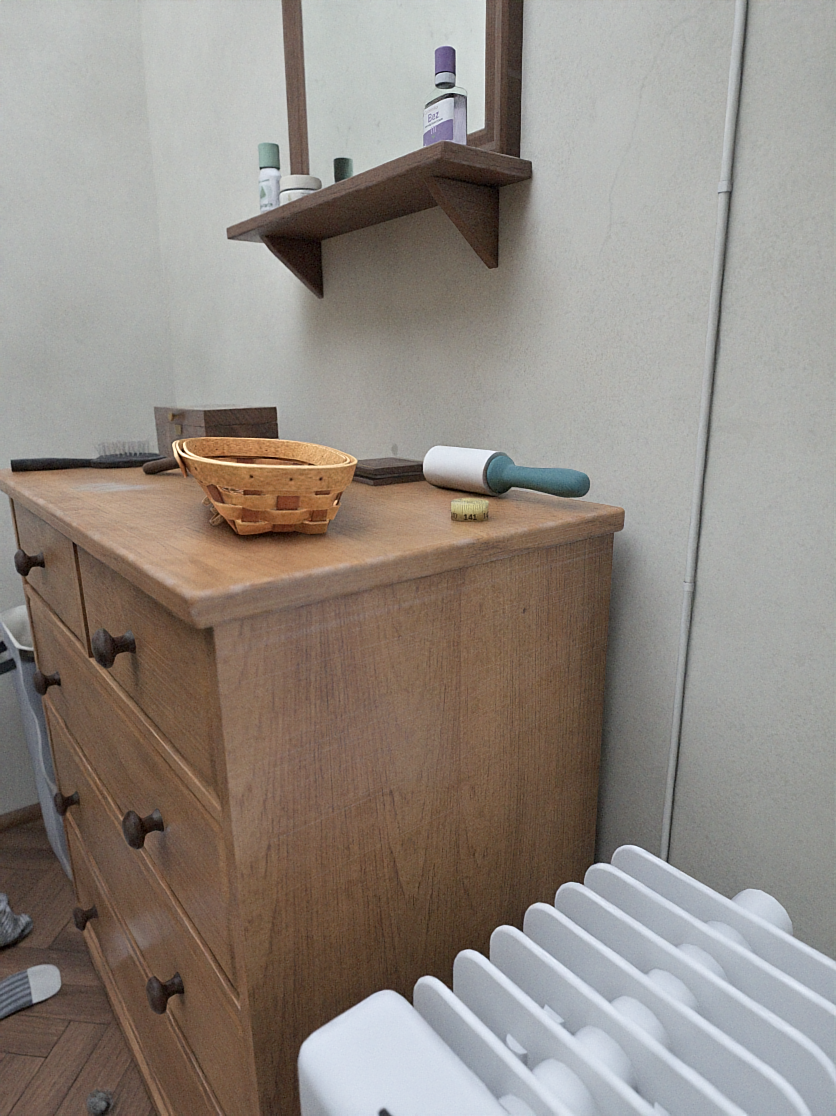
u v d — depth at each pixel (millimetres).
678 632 726
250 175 1260
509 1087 453
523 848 753
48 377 1556
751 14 572
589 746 792
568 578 709
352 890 611
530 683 705
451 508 673
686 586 698
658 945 542
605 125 693
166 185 1562
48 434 1578
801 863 663
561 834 793
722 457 657
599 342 742
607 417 750
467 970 541
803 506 607
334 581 519
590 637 752
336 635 547
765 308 603
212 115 1335
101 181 1543
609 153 694
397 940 660
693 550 688
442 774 652
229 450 812
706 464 670
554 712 739
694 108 621
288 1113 617
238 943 559
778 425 612
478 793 689
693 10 607
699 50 609
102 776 894
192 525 664
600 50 683
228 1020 625
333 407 1174
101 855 1004
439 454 832
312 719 549
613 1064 471
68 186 1506
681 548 707
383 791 610
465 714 655
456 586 615
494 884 735
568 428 793
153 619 594
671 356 680
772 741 665
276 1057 596
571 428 790
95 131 1517
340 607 544
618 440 744
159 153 1562
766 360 610
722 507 665
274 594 490
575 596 722
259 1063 585
